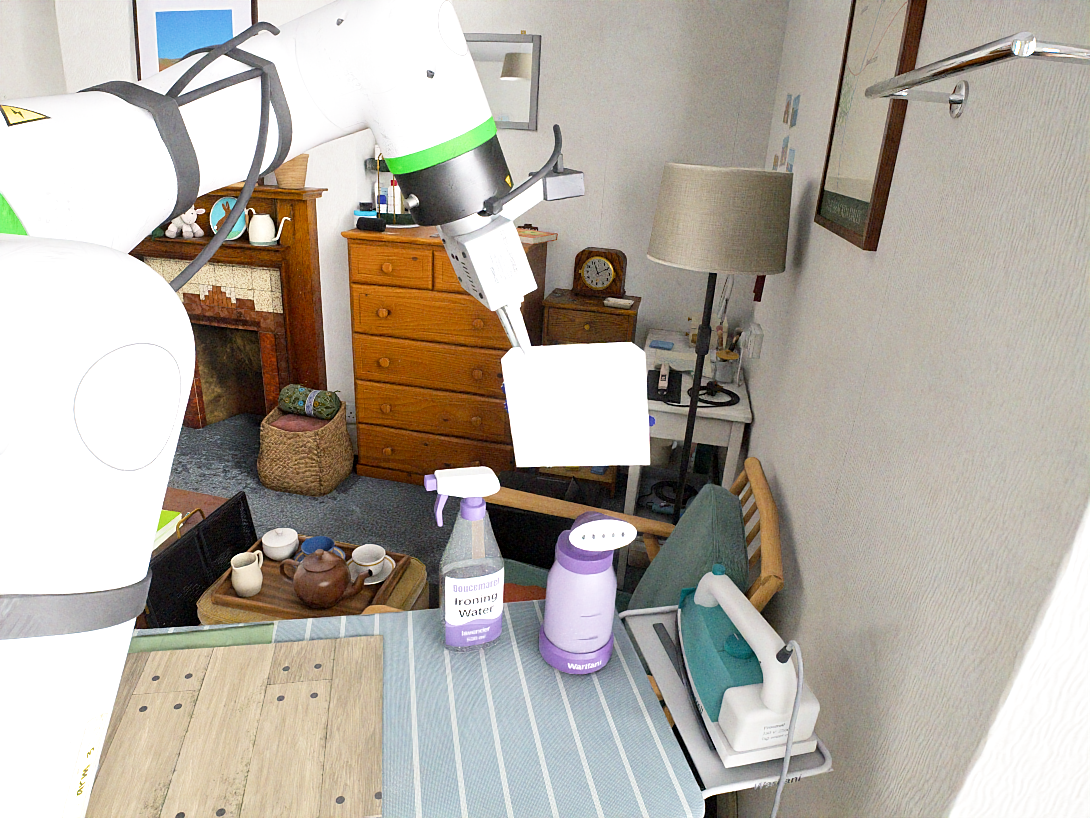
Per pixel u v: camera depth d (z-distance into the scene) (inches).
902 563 29.16
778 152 90.79
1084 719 19.06
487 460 115.58
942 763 22.45
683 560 57.22
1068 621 18.05
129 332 7.99
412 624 35.79
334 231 115.58
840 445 42.07
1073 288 18.67
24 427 7.15
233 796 25.31
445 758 27.99
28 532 7.22
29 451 7.19
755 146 105.10
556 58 106.58
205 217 119.39
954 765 21.59
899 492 30.77
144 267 8.60
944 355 27.62
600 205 113.62
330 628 35.04
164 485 9.27
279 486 115.01
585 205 114.15
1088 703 18.84
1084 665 18.43
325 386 126.58
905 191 35.16
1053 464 18.66
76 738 8.02
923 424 28.98
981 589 21.82
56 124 13.87
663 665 34.98
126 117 15.64
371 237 105.09
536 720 30.23
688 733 30.83
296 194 107.92
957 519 24.41
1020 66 23.17
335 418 115.45
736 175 58.91
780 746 28.68
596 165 111.38
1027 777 20.24
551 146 111.79
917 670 25.85
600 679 32.86
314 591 61.55
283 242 115.13
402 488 119.56
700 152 107.19
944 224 29.21
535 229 114.61
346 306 120.32
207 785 25.64
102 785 25.11
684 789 27.18
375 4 19.18
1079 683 18.67
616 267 111.01
